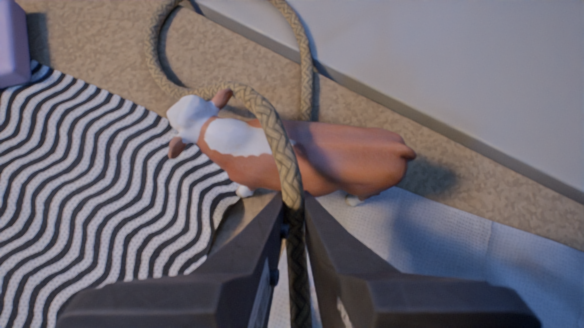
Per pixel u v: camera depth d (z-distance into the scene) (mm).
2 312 173
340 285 68
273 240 97
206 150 133
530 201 206
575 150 218
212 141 128
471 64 234
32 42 223
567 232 201
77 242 186
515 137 219
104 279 181
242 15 238
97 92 213
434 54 235
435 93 226
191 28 232
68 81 215
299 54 235
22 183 194
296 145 133
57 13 231
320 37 235
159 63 215
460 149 214
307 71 216
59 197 193
